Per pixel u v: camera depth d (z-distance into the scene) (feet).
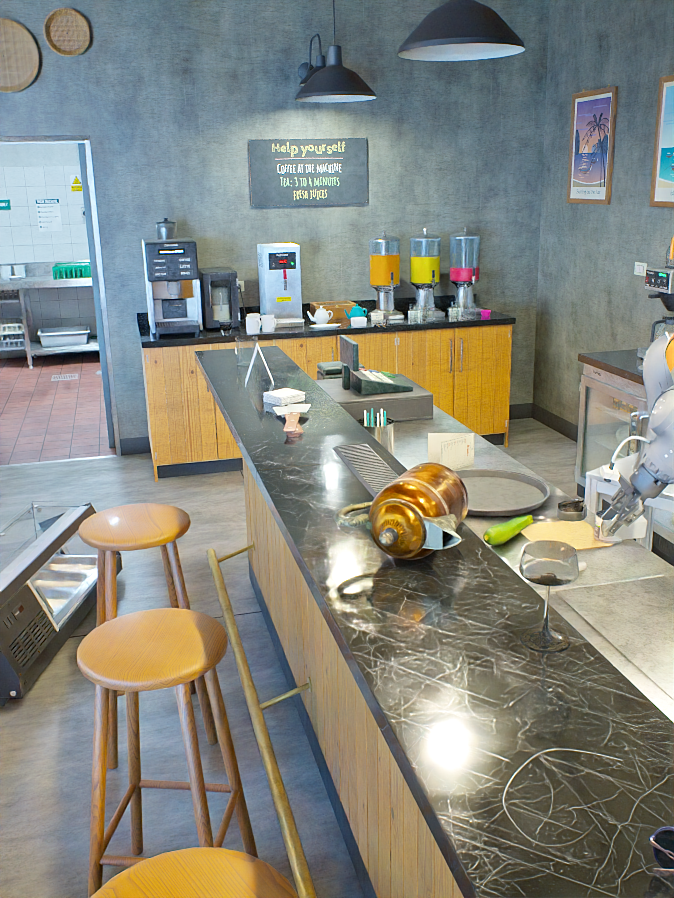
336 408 9.313
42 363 30.795
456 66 19.504
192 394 17.964
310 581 5.449
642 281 17.146
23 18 17.262
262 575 12.220
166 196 18.822
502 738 3.802
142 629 7.061
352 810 7.770
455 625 4.766
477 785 3.513
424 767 3.628
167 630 7.039
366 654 4.498
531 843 3.202
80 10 17.457
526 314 21.578
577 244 19.412
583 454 15.472
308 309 20.175
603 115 17.860
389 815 6.498
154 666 6.502
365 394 11.243
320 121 19.143
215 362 11.829
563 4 19.046
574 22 18.680
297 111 18.971
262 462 7.595
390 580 5.316
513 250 21.032
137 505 9.751
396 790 6.237
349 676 7.380
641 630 5.892
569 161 19.261
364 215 19.947
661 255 16.474
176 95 18.310
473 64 19.580
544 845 3.191
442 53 7.722
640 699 4.057
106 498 17.430
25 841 8.366
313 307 19.646
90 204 18.999
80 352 32.437
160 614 7.282
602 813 3.343
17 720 10.263
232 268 19.578
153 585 13.615
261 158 19.019
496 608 4.941
